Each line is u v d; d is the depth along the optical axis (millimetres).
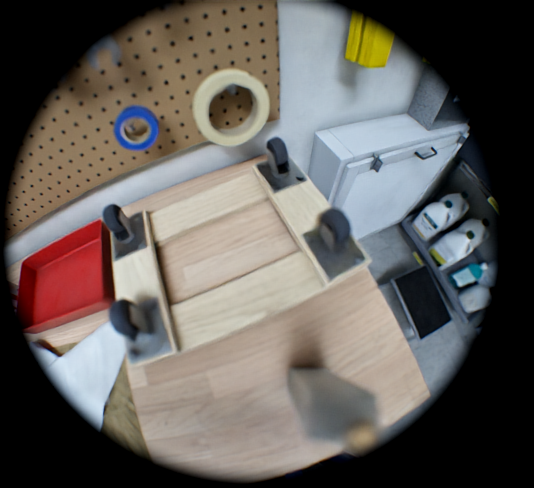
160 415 233
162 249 365
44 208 317
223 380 256
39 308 322
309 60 302
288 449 201
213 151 410
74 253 378
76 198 360
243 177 403
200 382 256
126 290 295
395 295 1056
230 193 387
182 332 276
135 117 236
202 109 260
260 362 264
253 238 357
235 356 271
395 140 422
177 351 251
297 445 203
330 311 287
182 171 422
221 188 395
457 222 1006
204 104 255
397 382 224
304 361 258
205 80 246
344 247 281
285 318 290
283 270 306
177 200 417
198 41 217
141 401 244
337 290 300
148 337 250
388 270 1131
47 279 354
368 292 292
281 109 377
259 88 261
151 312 272
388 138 427
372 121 463
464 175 895
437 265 916
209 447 209
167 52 215
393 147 419
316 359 257
